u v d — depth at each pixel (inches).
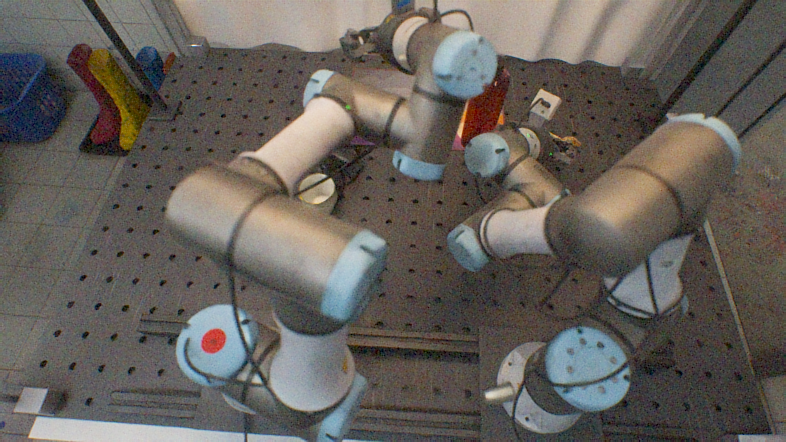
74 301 29.02
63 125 82.92
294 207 12.80
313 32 40.09
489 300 29.38
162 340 27.78
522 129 25.96
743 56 62.20
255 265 12.17
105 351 27.38
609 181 13.57
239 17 39.22
